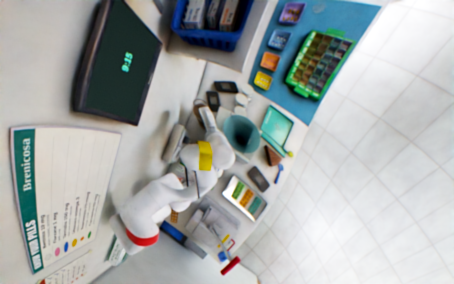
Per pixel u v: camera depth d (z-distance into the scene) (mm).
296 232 597
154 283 1084
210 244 605
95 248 745
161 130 455
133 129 364
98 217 558
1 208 262
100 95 184
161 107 353
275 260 908
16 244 355
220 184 591
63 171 308
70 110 214
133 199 423
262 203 446
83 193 409
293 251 676
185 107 427
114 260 918
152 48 104
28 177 256
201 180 334
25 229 338
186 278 1128
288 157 199
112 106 218
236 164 473
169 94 316
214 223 648
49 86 149
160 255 1343
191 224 639
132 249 505
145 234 416
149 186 388
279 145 212
